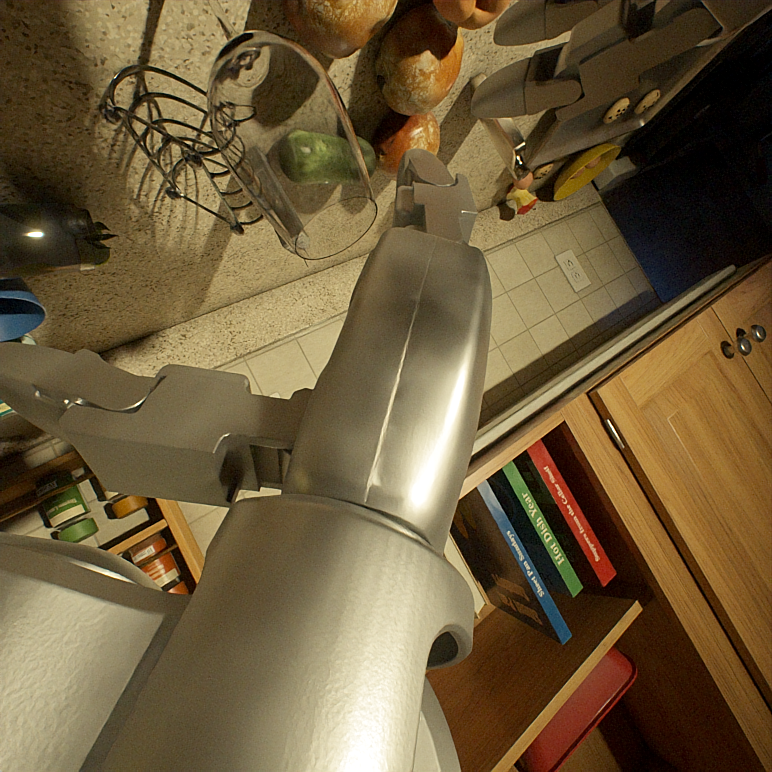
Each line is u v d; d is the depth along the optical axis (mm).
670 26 151
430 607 61
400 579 60
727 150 1514
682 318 739
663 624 623
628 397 607
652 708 743
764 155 1598
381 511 72
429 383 80
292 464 78
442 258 99
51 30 266
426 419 78
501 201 1034
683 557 587
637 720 805
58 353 102
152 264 532
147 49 305
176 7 291
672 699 683
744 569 603
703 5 145
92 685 51
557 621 552
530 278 1030
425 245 102
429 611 60
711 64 892
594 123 844
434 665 84
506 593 644
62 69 288
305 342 794
